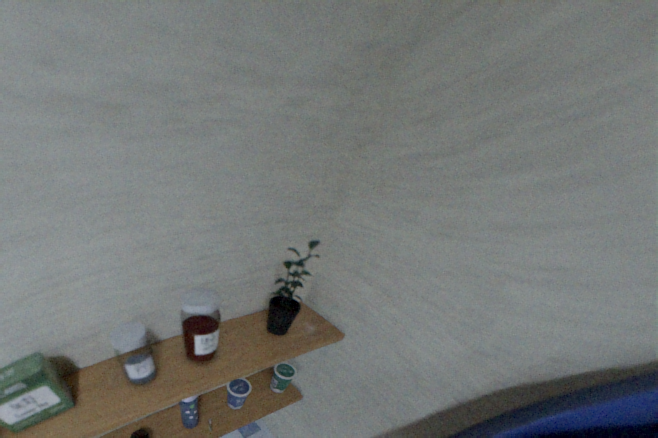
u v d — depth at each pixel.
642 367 0.229
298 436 1.021
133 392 0.455
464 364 0.340
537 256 0.244
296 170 0.322
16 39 0.166
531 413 0.249
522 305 0.261
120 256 0.345
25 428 0.411
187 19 0.188
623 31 0.209
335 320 0.588
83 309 0.393
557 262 0.238
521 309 0.263
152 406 0.435
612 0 0.211
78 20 0.170
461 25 0.253
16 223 0.241
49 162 0.211
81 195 0.249
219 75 0.213
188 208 0.322
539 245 0.242
